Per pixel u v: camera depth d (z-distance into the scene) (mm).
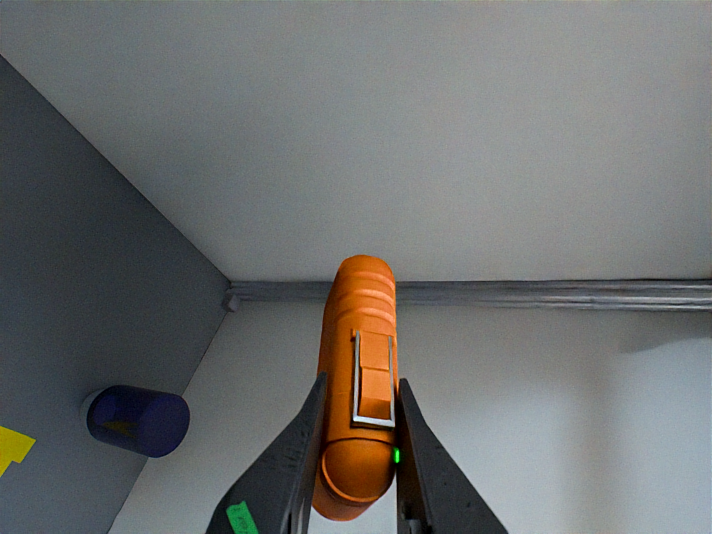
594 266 390
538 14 246
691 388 336
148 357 522
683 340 359
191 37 326
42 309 427
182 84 365
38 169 426
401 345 470
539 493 335
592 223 352
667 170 297
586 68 261
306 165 398
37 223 425
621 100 269
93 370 467
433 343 455
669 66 247
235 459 468
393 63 295
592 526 310
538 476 342
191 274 577
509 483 347
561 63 263
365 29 282
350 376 183
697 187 300
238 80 345
